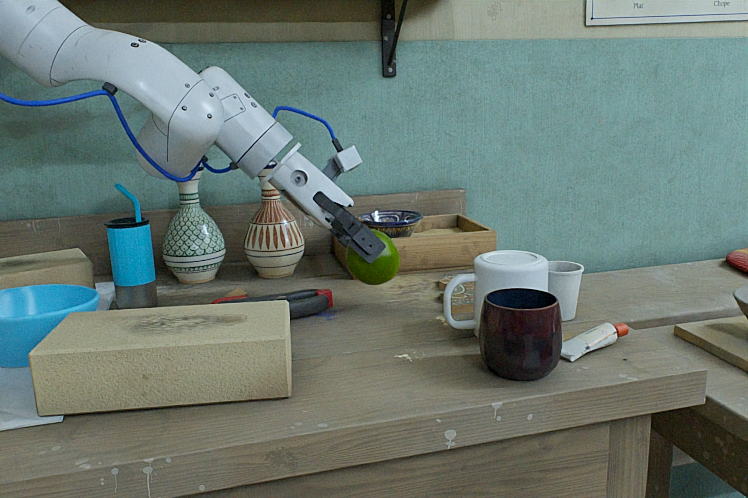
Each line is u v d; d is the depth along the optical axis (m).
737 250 1.384
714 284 1.284
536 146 1.271
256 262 1.021
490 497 0.647
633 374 0.651
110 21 1.033
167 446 0.543
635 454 0.704
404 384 0.645
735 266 1.344
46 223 1.050
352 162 0.806
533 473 0.654
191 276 1.010
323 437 0.563
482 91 1.217
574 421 0.630
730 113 1.372
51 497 0.512
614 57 1.274
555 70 1.247
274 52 1.105
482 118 1.229
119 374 0.593
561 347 0.644
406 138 1.198
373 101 1.167
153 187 1.100
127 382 0.596
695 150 1.369
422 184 1.226
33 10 0.680
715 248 1.438
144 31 1.049
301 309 0.839
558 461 0.659
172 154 0.729
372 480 0.607
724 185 1.408
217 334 0.613
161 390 0.602
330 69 1.135
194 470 0.538
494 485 0.645
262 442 0.549
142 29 1.048
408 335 0.775
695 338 0.934
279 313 0.669
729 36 1.336
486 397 0.612
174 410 0.606
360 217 1.088
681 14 1.292
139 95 0.672
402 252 1.020
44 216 1.065
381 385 0.644
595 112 1.289
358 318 0.839
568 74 1.256
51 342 0.601
